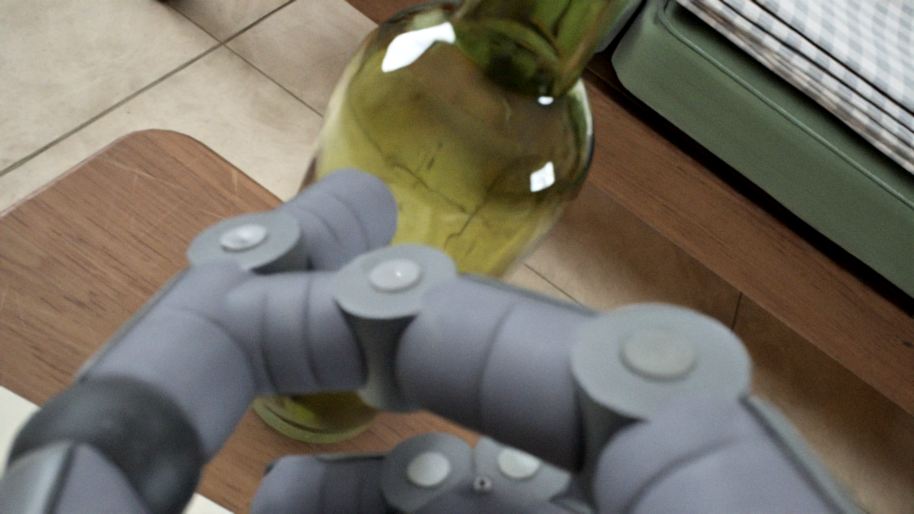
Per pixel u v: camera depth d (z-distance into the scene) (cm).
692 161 79.8
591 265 107.9
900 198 70.8
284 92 100.8
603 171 85.8
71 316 28.4
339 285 10.4
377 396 10.6
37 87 84.2
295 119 98.8
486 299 9.6
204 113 92.6
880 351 84.6
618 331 8.8
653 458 7.2
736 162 74.9
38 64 86.0
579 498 12.4
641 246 115.6
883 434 114.6
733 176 81.4
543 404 8.6
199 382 9.4
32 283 28.5
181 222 32.9
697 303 113.4
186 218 33.1
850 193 71.6
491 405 9.0
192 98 93.1
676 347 8.4
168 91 92.1
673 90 72.9
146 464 8.3
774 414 7.7
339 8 116.9
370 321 9.7
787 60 68.5
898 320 81.0
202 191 34.3
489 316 9.3
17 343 27.0
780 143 71.5
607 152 83.8
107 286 29.7
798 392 111.6
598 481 7.9
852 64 70.5
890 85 71.2
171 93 92.1
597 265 108.4
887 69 72.8
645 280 111.2
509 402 8.8
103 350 9.7
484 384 9.0
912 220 70.8
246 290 10.6
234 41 102.3
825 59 69.9
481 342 9.1
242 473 27.8
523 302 9.6
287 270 11.5
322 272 11.0
